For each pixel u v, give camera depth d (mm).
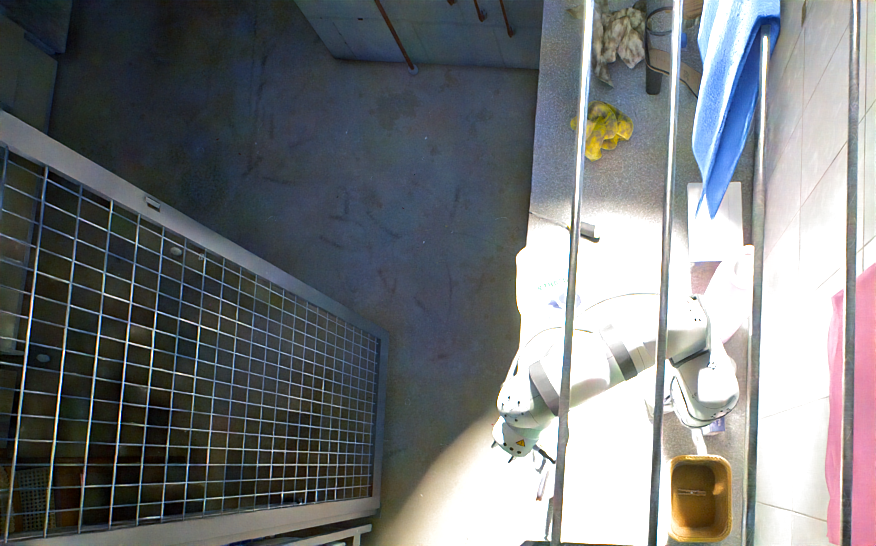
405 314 1957
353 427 1922
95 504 1898
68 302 818
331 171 2001
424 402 1930
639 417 1012
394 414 1927
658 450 293
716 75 440
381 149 2009
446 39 1915
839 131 614
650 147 1056
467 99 2026
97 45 2041
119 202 892
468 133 2015
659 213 1045
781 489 764
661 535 994
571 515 997
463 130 2015
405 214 1988
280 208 1989
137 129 2014
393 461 1913
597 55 1031
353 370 1940
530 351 1022
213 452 1914
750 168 1053
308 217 1986
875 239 508
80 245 1976
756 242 304
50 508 1465
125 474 1907
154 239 1979
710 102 470
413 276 1969
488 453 1916
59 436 1918
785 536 735
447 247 1978
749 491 291
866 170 536
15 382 1901
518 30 1859
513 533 994
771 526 805
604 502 999
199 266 1970
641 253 1038
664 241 303
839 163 609
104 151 2006
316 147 2009
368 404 1929
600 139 993
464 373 1939
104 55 2038
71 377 1936
